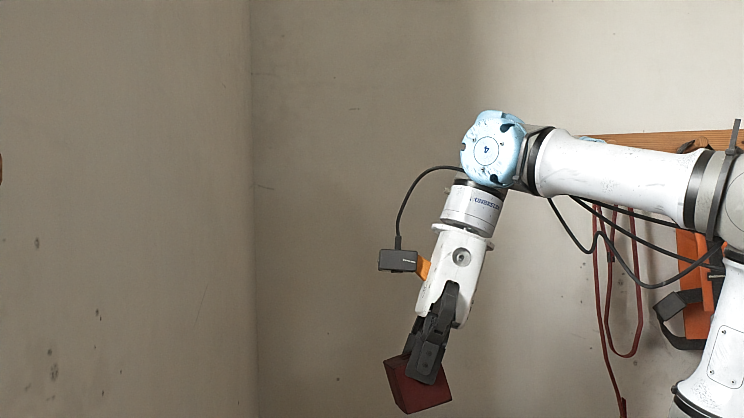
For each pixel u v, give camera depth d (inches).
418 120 44.36
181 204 28.40
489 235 26.45
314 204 44.15
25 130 16.18
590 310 43.17
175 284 27.19
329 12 45.05
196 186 30.77
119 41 22.27
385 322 43.47
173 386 26.46
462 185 26.30
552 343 43.09
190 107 30.29
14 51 15.83
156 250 25.09
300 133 44.52
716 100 43.92
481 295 43.43
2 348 14.88
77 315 18.53
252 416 41.19
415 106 44.43
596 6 44.58
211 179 33.50
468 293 24.50
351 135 44.41
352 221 44.00
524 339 43.15
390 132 44.36
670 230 43.40
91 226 19.62
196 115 31.22
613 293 43.21
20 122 15.97
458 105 44.36
